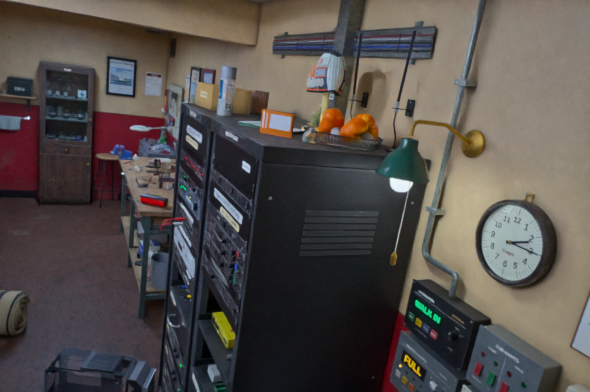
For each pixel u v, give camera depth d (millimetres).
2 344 3022
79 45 5647
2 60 5379
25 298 3203
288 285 1435
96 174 6030
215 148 1748
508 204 1215
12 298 3048
